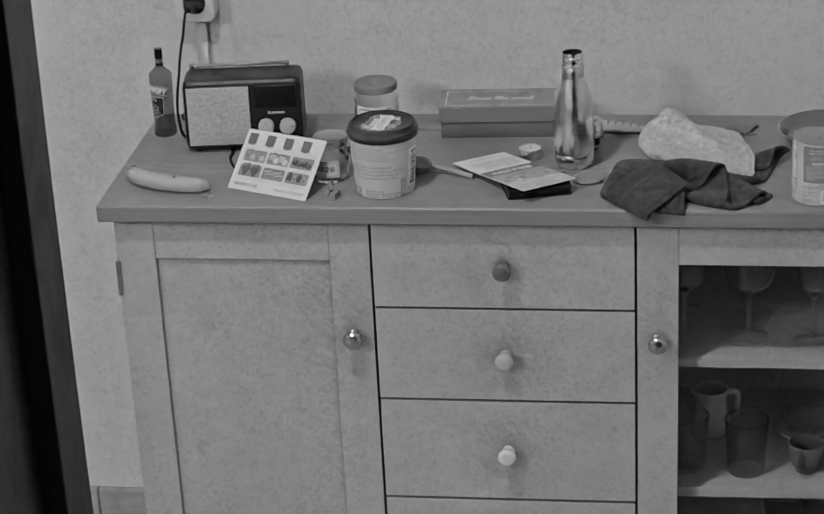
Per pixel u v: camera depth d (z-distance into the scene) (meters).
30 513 1.087
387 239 3.410
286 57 3.760
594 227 3.352
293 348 3.520
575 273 3.388
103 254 3.969
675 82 3.679
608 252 3.366
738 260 3.340
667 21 3.636
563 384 3.471
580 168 3.467
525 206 3.344
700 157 3.406
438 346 3.474
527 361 3.463
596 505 3.553
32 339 1.071
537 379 3.473
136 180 3.488
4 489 1.046
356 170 3.403
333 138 3.449
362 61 3.744
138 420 3.610
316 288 3.469
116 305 4.008
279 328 3.508
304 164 3.433
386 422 3.545
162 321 3.528
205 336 3.534
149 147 3.662
